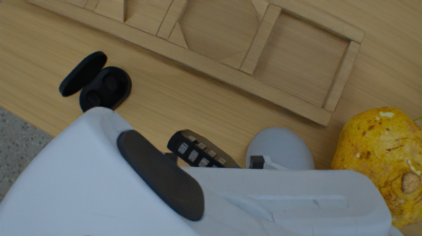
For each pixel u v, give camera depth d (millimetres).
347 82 348
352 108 348
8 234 91
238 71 338
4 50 376
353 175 209
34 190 87
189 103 360
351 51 329
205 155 242
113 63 366
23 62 374
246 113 356
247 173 209
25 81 374
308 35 344
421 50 340
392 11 342
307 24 344
